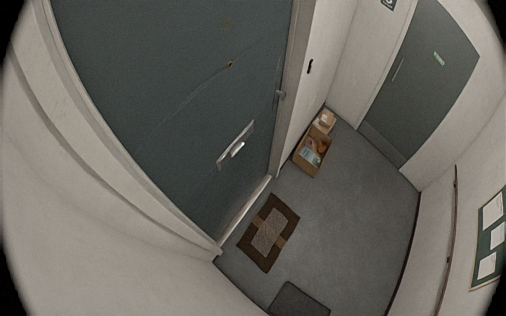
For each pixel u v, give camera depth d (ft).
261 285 5.118
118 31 0.794
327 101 8.213
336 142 7.526
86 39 0.599
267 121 4.085
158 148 1.737
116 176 0.981
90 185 0.840
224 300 2.610
